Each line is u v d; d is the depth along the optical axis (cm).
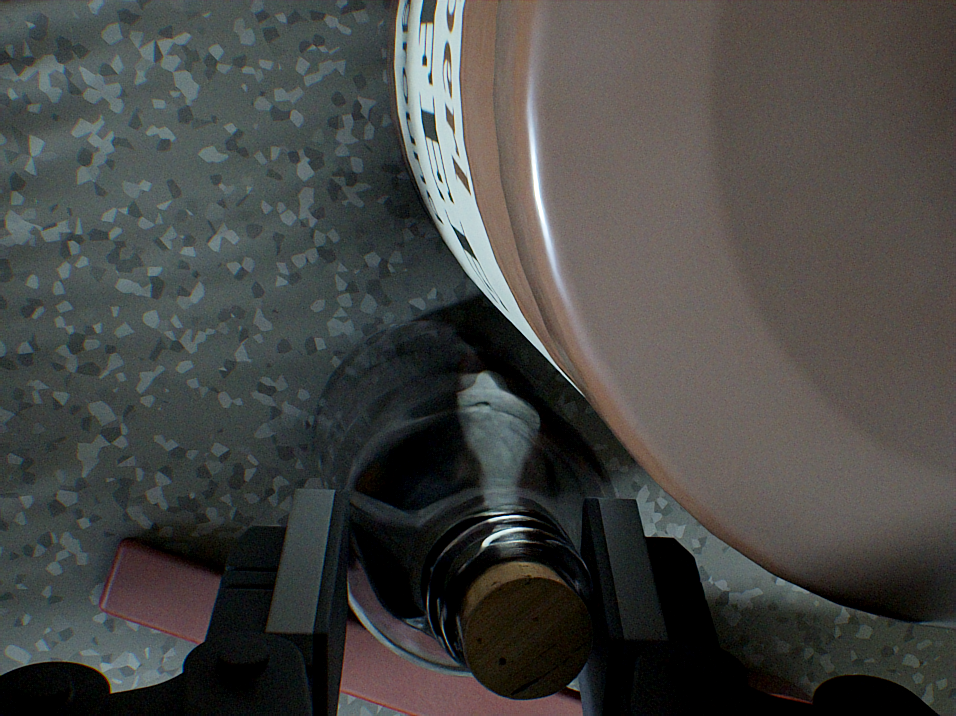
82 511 25.7
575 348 13.5
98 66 24.0
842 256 13.5
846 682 16.1
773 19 12.8
